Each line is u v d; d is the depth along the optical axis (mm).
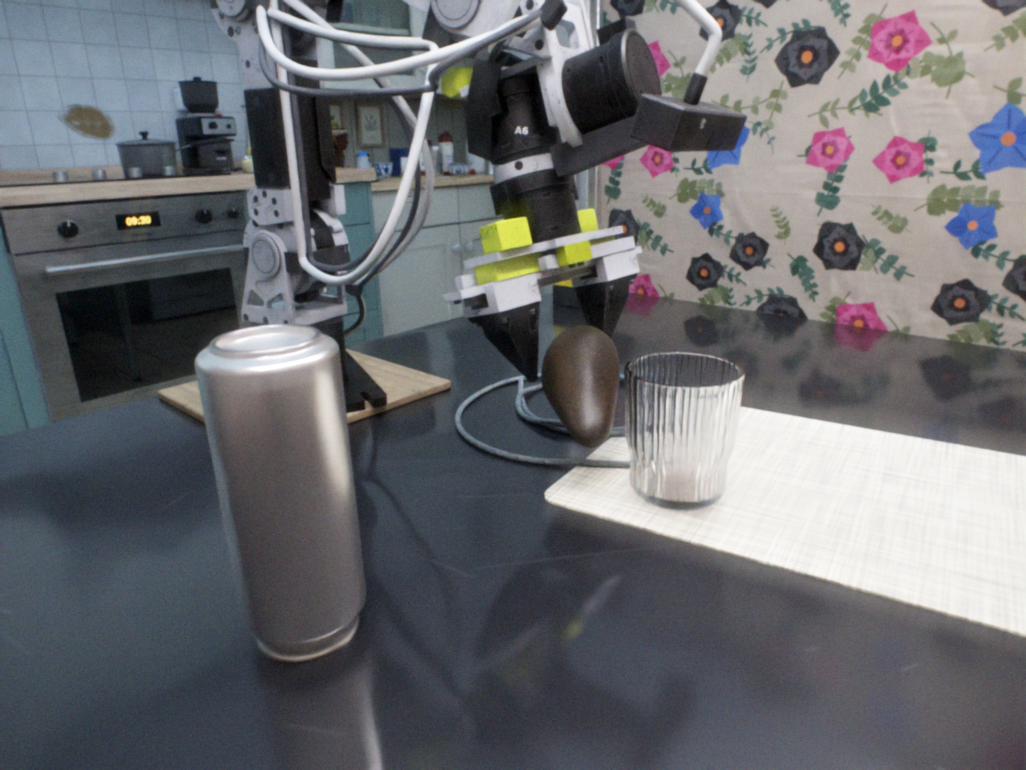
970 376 763
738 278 1076
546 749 305
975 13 794
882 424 641
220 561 449
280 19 563
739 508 497
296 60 624
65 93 2144
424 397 734
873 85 884
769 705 326
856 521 477
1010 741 303
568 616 391
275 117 612
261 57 524
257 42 600
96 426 674
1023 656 352
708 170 1063
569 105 477
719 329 972
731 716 320
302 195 620
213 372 307
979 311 869
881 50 868
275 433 314
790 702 328
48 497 537
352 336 2434
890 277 929
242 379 304
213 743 311
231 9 591
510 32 447
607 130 479
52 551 464
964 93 821
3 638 380
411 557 450
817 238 980
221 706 332
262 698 336
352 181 2272
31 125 2097
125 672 354
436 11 492
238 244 1977
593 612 394
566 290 1115
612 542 462
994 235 837
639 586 416
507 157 524
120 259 1757
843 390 729
